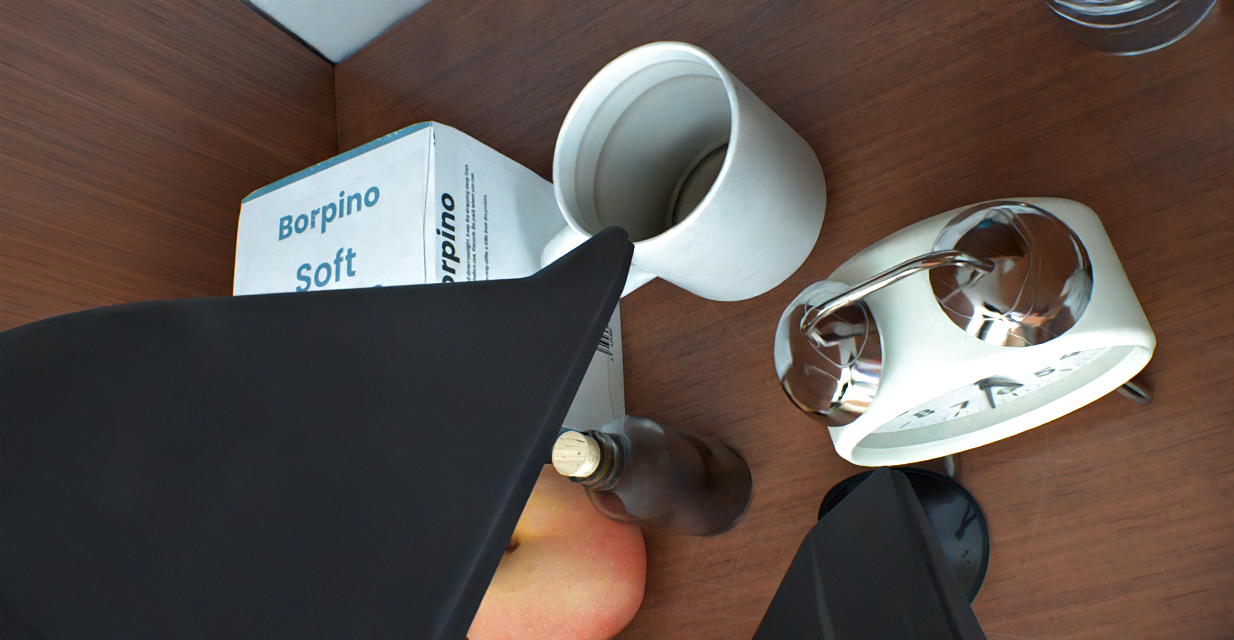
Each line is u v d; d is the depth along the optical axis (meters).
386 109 0.644
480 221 0.437
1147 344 0.316
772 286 0.455
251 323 0.050
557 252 0.440
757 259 0.432
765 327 0.466
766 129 0.412
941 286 0.293
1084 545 0.375
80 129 0.515
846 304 0.281
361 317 0.058
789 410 0.450
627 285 0.474
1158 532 0.363
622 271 0.097
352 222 0.441
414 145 0.431
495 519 0.052
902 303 0.312
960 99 0.441
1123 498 0.372
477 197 0.440
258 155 0.607
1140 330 0.310
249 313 0.051
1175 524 0.361
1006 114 0.429
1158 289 0.382
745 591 0.442
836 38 0.481
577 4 0.576
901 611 0.093
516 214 0.459
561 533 0.421
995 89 0.434
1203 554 0.354
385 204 0.432
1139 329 0.310
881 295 0.316
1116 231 0.395
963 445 0.382
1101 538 0.373
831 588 0.104
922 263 0.271
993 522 0.394
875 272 0.319
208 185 0.570
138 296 0.513
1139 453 0.373
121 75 0.546
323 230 0.450
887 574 0.098
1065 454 0.386
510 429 0.060
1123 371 0.348
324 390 0.050
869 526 0.106
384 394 0.054
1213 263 0.374
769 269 0.442
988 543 0.389
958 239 0.293
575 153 0.444
